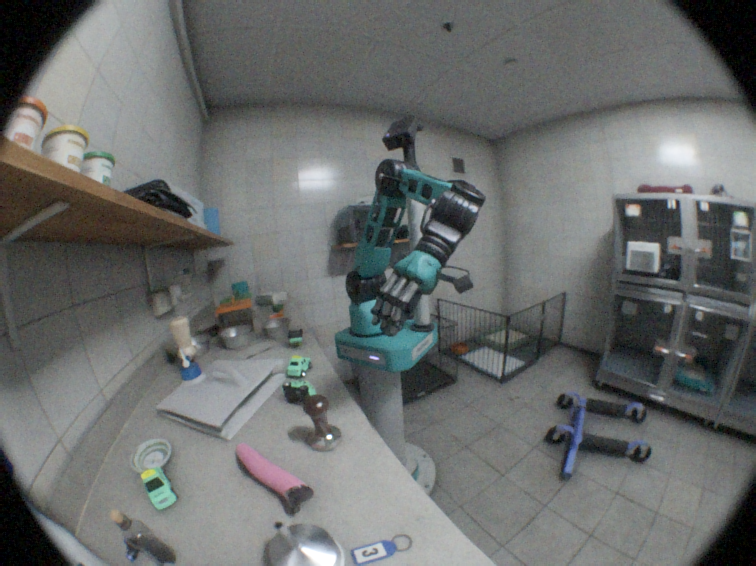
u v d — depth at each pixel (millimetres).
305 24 711
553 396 1504
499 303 2980
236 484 248
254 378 485
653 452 634
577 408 1237
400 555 161
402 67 1232
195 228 606
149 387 469
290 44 851
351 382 2126
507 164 2505
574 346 2156
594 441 871
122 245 445
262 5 483
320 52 986
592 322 1939
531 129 2049
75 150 99
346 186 1872
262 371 513
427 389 1896
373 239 689
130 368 415
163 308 664
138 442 267
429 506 226
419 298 403
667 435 662
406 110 1896
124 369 385
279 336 874
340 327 2045
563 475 797
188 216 620
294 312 1252
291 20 654
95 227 226
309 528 174
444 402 1713
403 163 559
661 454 580
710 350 720
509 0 478
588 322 1983
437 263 369
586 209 1797
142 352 501
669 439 626
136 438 276
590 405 1175
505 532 638
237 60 844
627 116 1049
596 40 504
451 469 1089
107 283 366
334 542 161
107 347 332
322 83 1341
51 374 126
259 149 1503
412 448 1242
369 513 222
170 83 536
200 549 123
